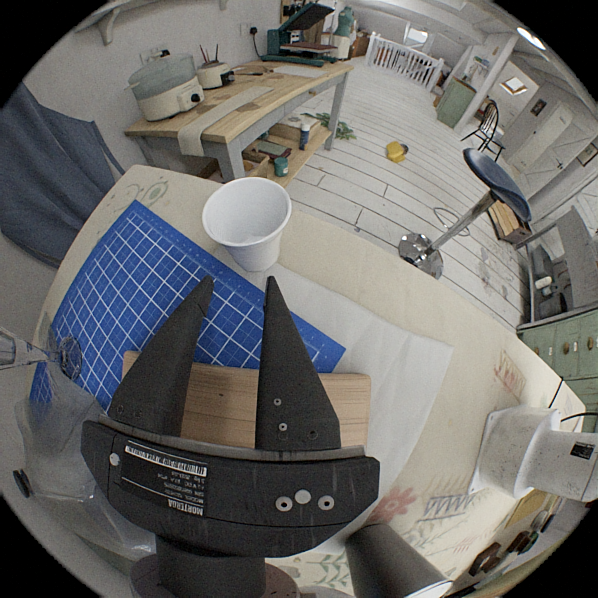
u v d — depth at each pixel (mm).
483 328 214
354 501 52
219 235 166
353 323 203
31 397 124
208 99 490
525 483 82
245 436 144
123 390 72
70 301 179
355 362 193
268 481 56
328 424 75
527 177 1537
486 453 154
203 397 150
